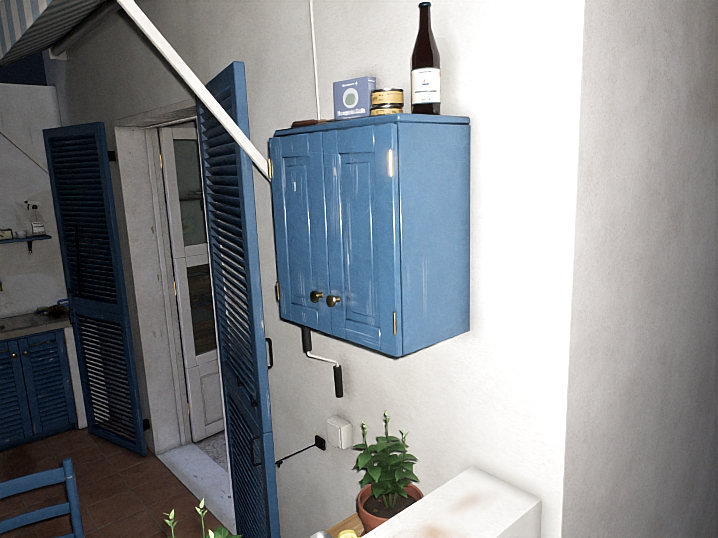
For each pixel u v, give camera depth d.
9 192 3.810
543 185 1.116
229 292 2.303
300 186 1.337
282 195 1.400
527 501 1.239
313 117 1.665
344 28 1.495
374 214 1.151
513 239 1.191
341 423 1.775
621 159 1.184
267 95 1.839
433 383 1.454
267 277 2.038
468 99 1.222
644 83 1.214
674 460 1.727
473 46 1.189
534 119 1.107
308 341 1.623
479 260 1.271
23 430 3.650
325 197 1.268
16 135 3.795
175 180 3.319
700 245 1.626
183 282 3.435
